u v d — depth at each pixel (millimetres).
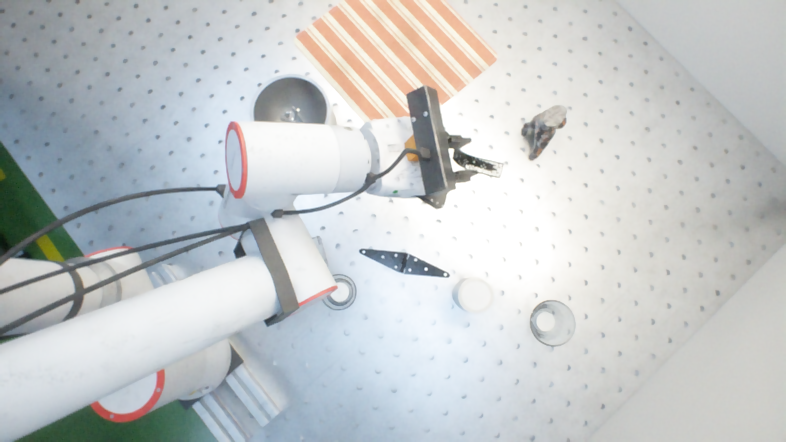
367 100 960
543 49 984
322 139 450
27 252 1733
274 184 429
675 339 882
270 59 977
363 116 954
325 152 448
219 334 430
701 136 953
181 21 992
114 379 363
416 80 968
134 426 1664
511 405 860
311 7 999
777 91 844
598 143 949
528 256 908
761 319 767
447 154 487
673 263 907
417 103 489
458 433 851
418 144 489
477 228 917
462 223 919
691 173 939
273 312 478
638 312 891
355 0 999
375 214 921
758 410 610
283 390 863
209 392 817
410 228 917
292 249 493
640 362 875
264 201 460
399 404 860
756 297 831
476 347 878
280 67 974
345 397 861
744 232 919
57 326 359
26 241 366
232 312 433
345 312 888
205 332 415
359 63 974
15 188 1813
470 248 910
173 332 393
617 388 878
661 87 980
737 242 915
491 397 863
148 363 382
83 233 912
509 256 908
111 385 364
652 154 945
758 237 917
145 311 387
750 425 599
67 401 340
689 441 655
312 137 445
